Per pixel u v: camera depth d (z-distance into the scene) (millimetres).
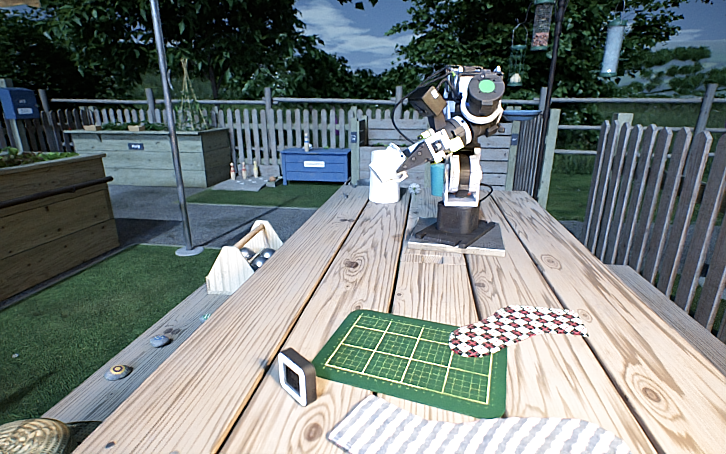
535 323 599
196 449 390
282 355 454
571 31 7069
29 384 1533
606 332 586
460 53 7391
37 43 6524
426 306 661
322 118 5260
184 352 541
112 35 6237
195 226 3479
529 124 3874
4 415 1382
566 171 5902
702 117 5065
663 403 448
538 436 394
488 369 501
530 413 434
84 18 6144
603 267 814
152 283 2377
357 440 391
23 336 1847
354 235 1011
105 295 2236
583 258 861
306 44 7836
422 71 7353
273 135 5441
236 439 402
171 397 459
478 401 448
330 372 496
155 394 464
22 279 2279
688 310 1483
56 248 2482
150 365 955
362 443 388
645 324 607
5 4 1579
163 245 3004
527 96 6648
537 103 5418
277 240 1537
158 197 4533
